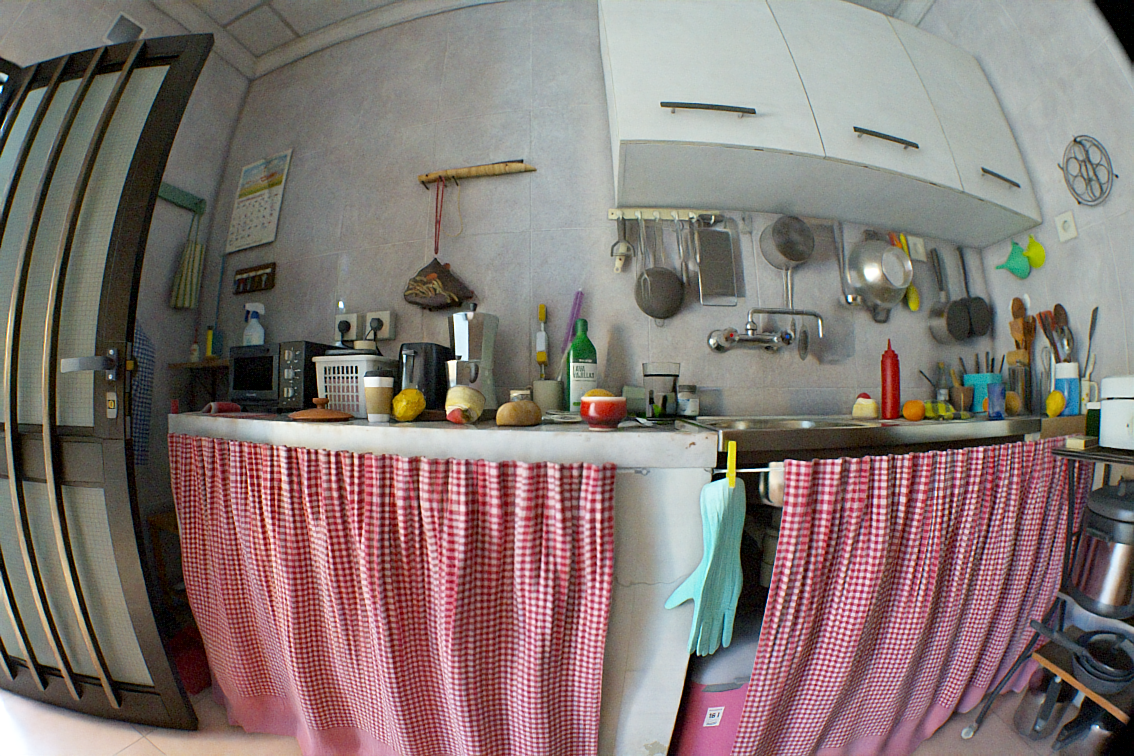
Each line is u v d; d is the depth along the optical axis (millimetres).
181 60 606
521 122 1195
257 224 1370
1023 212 547
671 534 631
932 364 938
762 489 677
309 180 1340
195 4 878
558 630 626
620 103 785
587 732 622
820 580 551
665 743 615
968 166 597
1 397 450
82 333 579
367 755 696
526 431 678
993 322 860
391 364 1045
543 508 642
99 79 502
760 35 716
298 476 719
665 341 1112
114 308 604
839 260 1005
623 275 1134
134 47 505
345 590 700
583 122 1159
